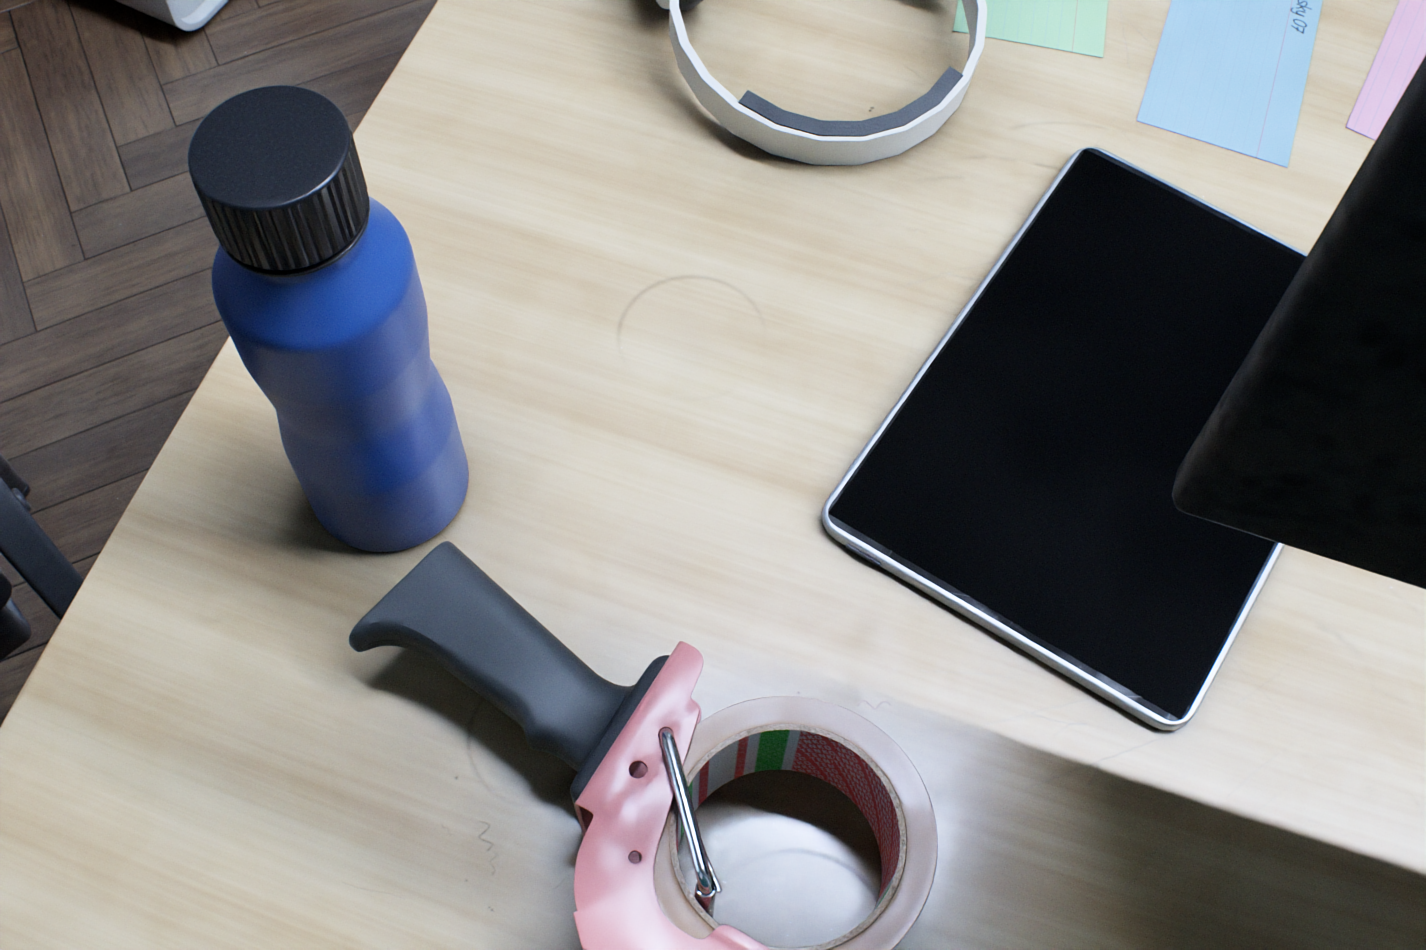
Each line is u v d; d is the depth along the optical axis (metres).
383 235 0.474
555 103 0.717
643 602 0.596
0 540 0.938
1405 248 0.318
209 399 0.636
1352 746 0.572
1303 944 0.536
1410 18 0.759
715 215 0.687
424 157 0.700
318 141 0.429
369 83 1.691
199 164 0.425
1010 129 0.715
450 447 0.573
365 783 0.559
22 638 0.861
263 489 0.617
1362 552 0.425
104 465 1.454
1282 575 0.607
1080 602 0.591
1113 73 0.734
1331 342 0.353
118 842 0.546
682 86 0.724
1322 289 0.340
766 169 0.700
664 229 0.683
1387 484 0.393
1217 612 0.590
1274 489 0.414
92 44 1.717
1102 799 0.561
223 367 0.644
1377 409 0.368
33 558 0.965
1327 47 0.748
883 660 0.587
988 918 0.540
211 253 1.576
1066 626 0.586
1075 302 0.659
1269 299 0.662
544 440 0.630
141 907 0.535
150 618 0.589
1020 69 0.734
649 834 0.490
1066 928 0.538
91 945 0.528
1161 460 0.622
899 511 0.609
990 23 0.747
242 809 0.553
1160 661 0.580
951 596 0.591
